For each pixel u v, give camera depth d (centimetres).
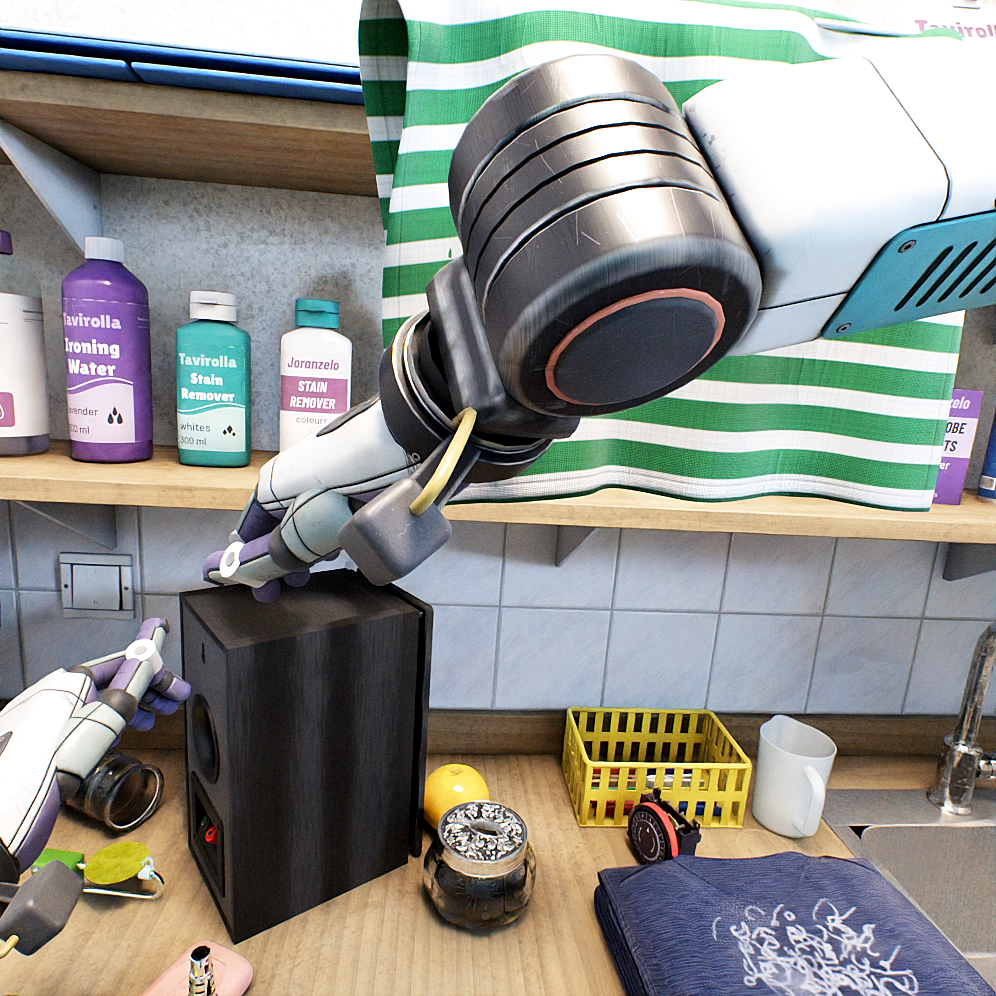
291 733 57.9
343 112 53.2
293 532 26.7
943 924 84.0
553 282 14.6
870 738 95.4
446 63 30.5
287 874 60.6
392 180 32.1
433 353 25.6
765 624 91.4
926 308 19.6
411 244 32.2
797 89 16.8
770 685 93.5
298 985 55.3
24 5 68.9
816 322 19.0
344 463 24.4
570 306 14.8
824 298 17.9
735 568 89.2
